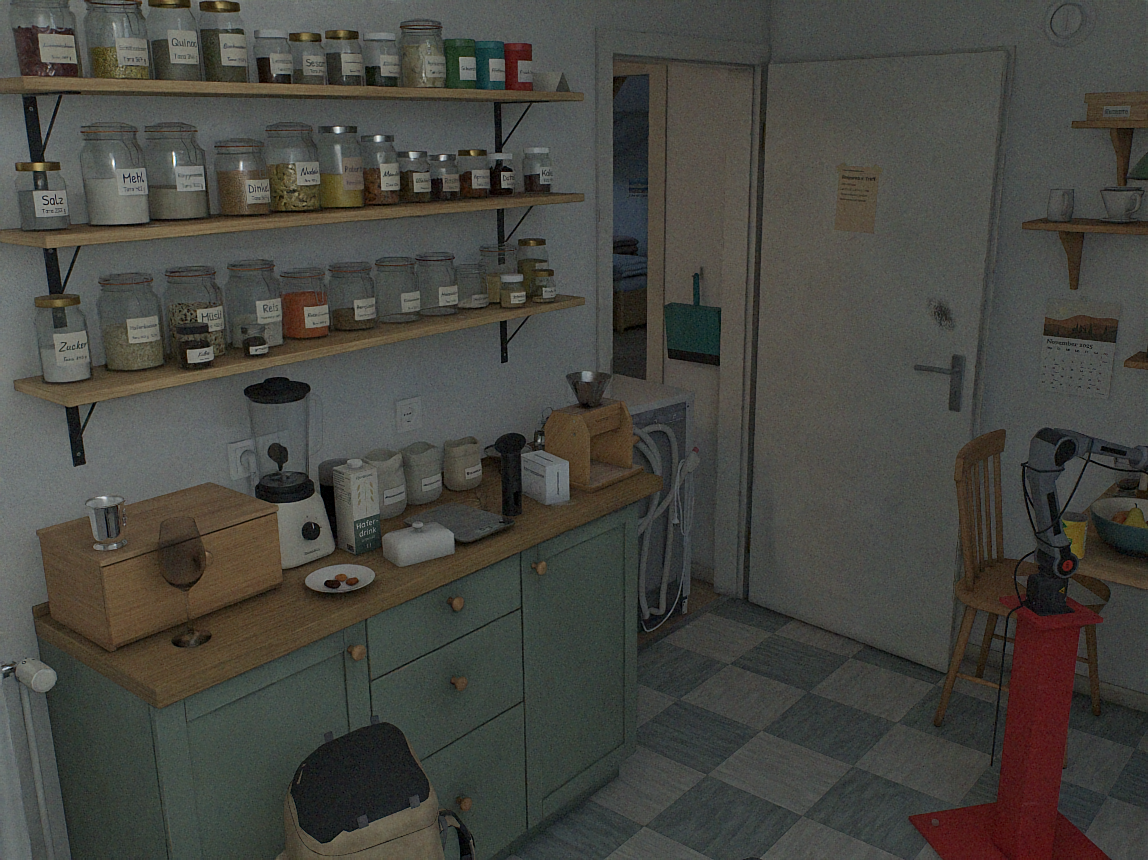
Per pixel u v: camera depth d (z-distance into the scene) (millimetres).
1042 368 3397
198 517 2077
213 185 2221
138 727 1877
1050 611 2537
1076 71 3166
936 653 3667
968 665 3725
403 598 2206
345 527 2365
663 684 3617
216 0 2159
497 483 2831
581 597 2729
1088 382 3318
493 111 2798
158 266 2158
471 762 2493
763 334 3925
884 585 3763
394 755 1871
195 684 1856
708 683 3621
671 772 3123
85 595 1947
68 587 1987
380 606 2161
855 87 3476
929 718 3395
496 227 2876
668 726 3363
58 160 1974
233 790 1990
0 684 1950
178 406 2243
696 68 3969
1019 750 2644
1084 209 3232
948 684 3305
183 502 2162
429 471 2670
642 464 3798
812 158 3639
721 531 4239
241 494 2207
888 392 3605
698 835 2844
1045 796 2654
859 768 3134
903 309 3507
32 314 1984
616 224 11433
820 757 3191
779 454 3979
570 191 3083
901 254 3474
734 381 4052
